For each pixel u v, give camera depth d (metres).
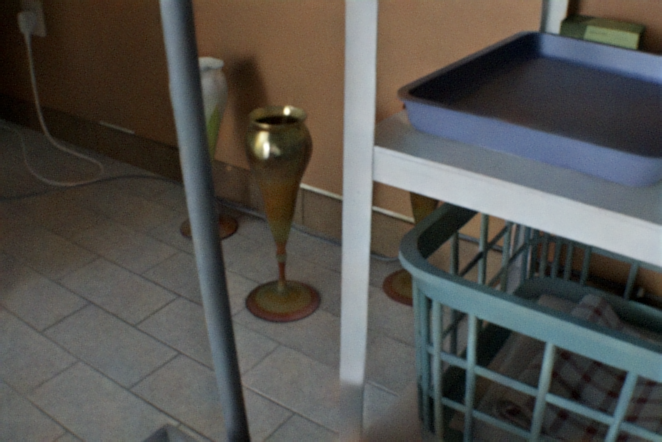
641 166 0.454
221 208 1.352
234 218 1.316
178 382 0.909
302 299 1.064
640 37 0.736
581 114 0.595
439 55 1.009
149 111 1.441
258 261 1.182
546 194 0.462
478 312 0.574
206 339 0.993
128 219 1.310
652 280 0.943
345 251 0.587
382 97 1.095
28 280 1.118
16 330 0.997
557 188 0.468
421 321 0.624
